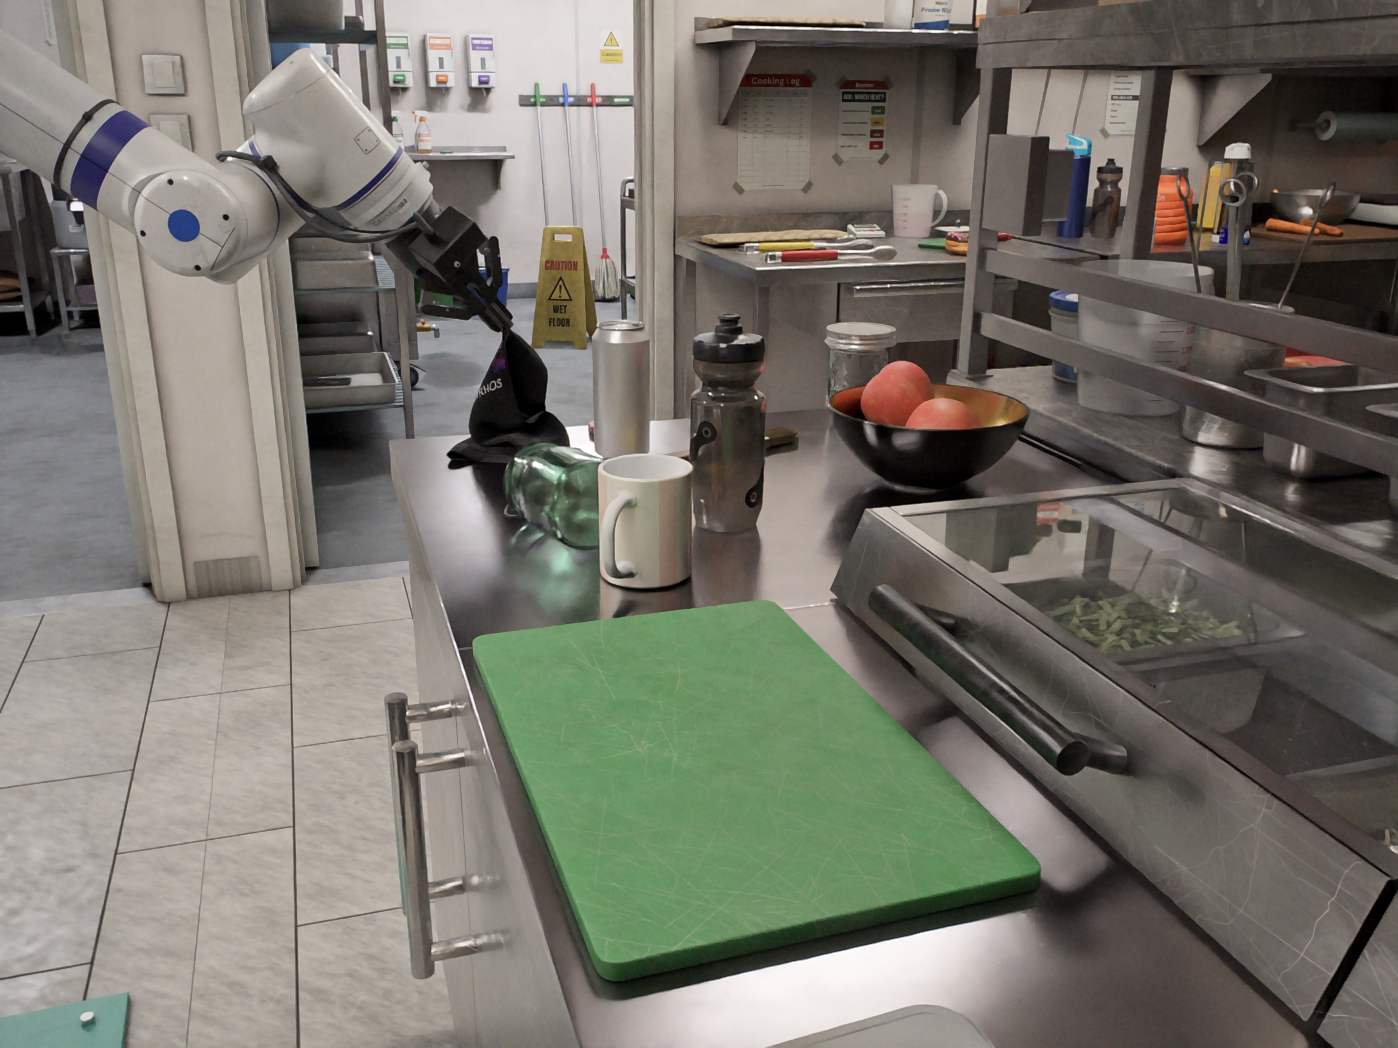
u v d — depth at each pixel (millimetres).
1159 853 668
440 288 1411
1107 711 732
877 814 714
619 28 7717
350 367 4948
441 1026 1768
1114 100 3606
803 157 3378
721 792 736
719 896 640
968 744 816
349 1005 1807
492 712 854
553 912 646
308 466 3363
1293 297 4031
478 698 874
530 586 1073
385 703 1154
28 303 6593
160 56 2831
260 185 1255
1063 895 662
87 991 1835
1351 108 3866
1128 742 710
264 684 2785
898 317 2914
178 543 3188
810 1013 576
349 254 4394
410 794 1078
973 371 1698
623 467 1103
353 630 3068
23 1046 1709
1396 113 3759
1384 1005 537
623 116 7896
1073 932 633
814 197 3425
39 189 7039
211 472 3169
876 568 1002
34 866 2127
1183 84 3661
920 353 3681
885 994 589
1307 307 4061
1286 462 1249
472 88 7568
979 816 713
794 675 885
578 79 7739
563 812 714
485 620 1004
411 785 1076
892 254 2877
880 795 734
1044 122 3564
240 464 3185
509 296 8038
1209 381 1267
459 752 1088
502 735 824
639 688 864
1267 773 639
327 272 4275
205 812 2289
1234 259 1287
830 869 663
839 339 1561
